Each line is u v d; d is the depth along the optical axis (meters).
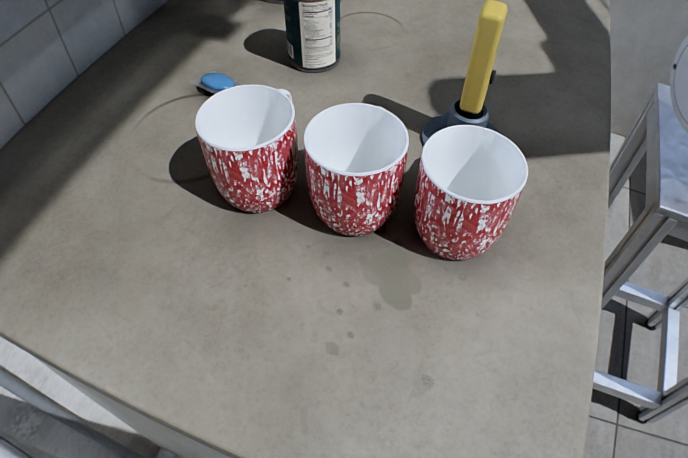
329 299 0.402
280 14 0.671
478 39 0.406
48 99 0.548
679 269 1.494
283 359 0.370
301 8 0.515
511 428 0.340
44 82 0.533
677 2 1.406
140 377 0.356
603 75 0.607
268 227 0.445
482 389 0.358
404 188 0.477
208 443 0.335
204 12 0.675
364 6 0.689
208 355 0.369
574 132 0.535
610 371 1.286
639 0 1.455
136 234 0.436
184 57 0.605
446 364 0.370
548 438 0.336
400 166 0.379
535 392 0.357
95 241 0.430
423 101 0.558
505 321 0.393
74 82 0.576
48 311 0.385
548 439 0.335
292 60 0.583
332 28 0.546
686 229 0.681
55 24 0.519
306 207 0.460
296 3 0.513
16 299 0.391
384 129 0.421
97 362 0.361
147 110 0.541
